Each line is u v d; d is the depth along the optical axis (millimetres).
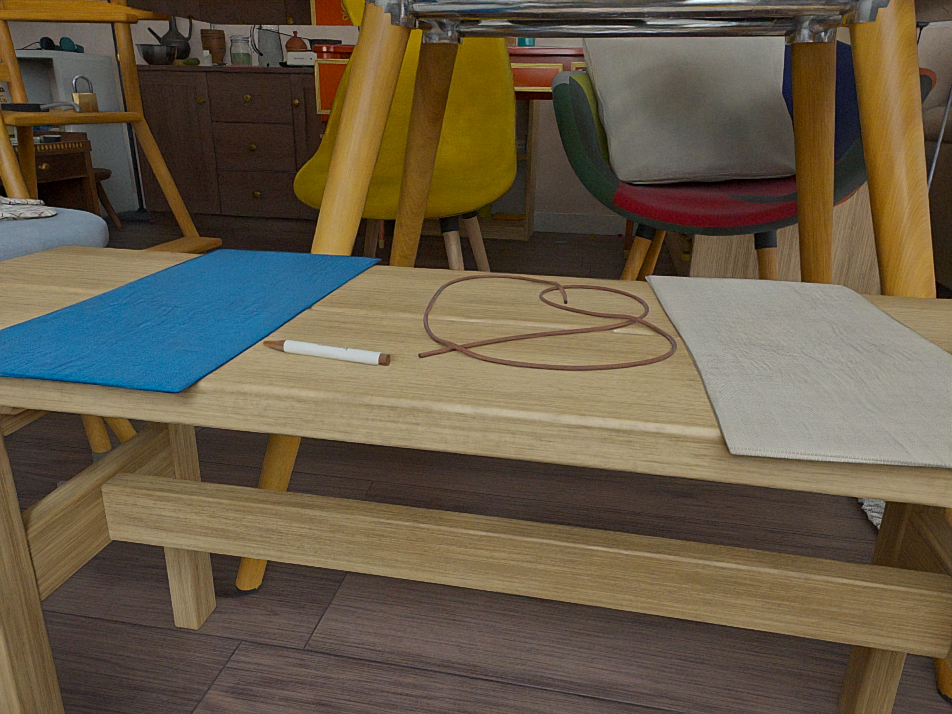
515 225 3237
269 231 3352
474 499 1141
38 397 448
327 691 771
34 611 596
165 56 3209
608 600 597
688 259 2615
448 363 458
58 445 1295
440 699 763
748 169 1408
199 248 1457
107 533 679
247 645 834
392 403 403
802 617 567
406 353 474
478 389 417
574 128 1323
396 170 1622
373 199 1337
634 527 1075
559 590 603
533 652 830
